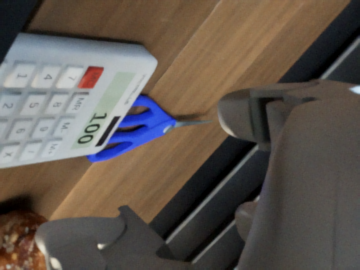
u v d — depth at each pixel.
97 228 0.175
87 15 0.251
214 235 0.810
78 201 0.452
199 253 0.822
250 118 0.178
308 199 0.075
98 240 0.169
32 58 0.225
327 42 0.717
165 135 0.483
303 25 0.527
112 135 0.375
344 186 0.074
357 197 0.071
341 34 0.706
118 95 0.305
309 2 0.483
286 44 0.537
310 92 0.143
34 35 0.229
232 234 0.802
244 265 0.074
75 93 0.269
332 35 0.713
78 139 0.314
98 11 0.255
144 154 0.482
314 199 0.074
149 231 0.161
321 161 0.082
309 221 0.071
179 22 0.326
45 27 0.235
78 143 0.318
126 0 0.265
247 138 0.184
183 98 0.439
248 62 0.491
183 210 0.852
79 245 0.125
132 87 0.309
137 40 0.305
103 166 0.429
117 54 0.272
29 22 0.227
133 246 0.158
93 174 0.427
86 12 0.248
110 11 0.262
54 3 0.227
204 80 0.442
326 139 0.088
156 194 0.641
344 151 0.082
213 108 0.528
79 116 0.293
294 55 0.595
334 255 0.065
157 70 0.358
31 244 0.331
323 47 0.720
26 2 0.164
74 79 0.256
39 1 0.223
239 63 0.474
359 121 0.092
